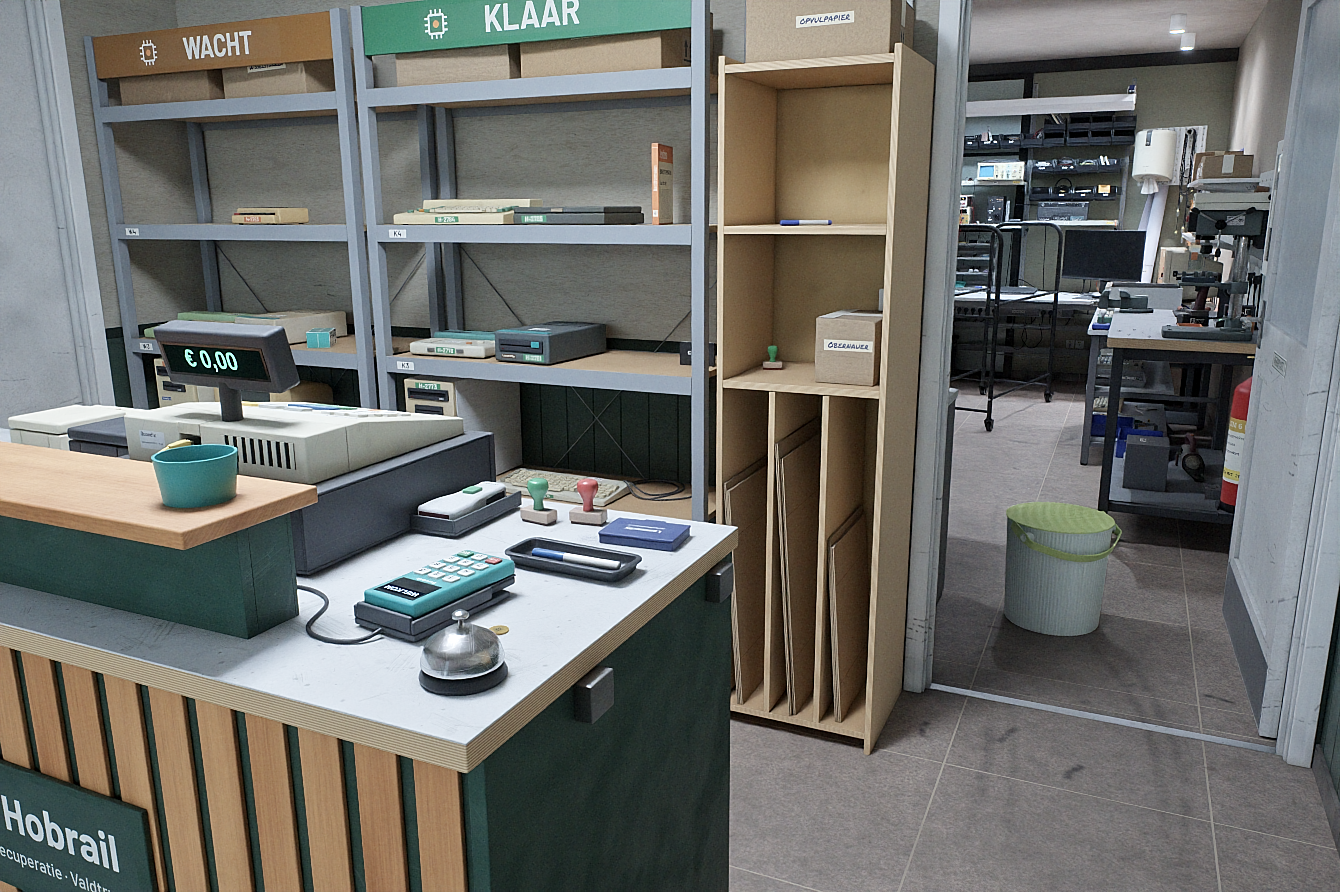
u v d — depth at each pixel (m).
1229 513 3.556
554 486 2.921
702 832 1.442
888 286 2.283
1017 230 7.921
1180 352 3.921
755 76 2.401
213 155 3.600
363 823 0.984
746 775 2.470
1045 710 2.780
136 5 3.392
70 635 1.090
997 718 2.739
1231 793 2.384
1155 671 3.010
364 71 2.764
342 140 2.845
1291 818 2.286
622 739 1.164
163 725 1.087
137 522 0.992
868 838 2.221
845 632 2.622
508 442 3.189
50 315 3.279
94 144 3.302
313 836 1.021
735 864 2.135
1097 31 6.359
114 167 3.288
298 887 1.049
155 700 1.083
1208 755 2.549
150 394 3.578
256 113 2.958
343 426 1.334
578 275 3.075
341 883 1.018
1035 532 3.218
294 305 3.590
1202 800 2.357
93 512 1.025
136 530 0.990
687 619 1.314
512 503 1.520
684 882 1.393
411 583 1.119
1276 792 2.387
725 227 2.418
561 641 1.067
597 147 2.956
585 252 3.048
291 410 1.472
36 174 3.196
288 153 3.453
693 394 2.549
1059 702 2.825
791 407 2.588
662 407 3.050
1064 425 6.404
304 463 1.281
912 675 2.879
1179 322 4.377
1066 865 2.127
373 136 2.818
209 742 1.059
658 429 3.072
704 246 2.453
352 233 2.901
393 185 3.296
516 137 3.064
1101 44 6.870
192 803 1.095
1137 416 5.936
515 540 1.394
